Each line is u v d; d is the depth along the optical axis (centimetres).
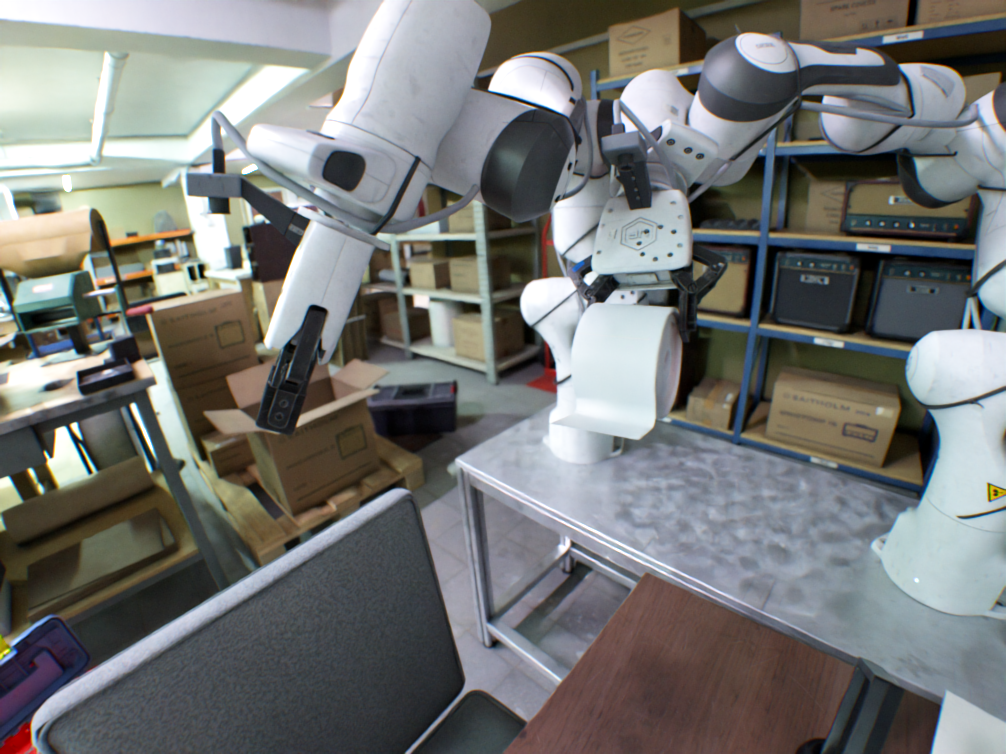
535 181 33.9
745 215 218.7
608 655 46.2
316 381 191.5
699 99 42.2
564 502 81.1
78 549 122.9
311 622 43.4
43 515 130.2
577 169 71.7
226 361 205.4
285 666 41.4
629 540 70.1
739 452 90.9
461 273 309.4
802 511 71.1
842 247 155.5
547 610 133.2
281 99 325.8
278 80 316.6
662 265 40.3
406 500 54.4
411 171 29.0
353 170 25.9
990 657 41.7
